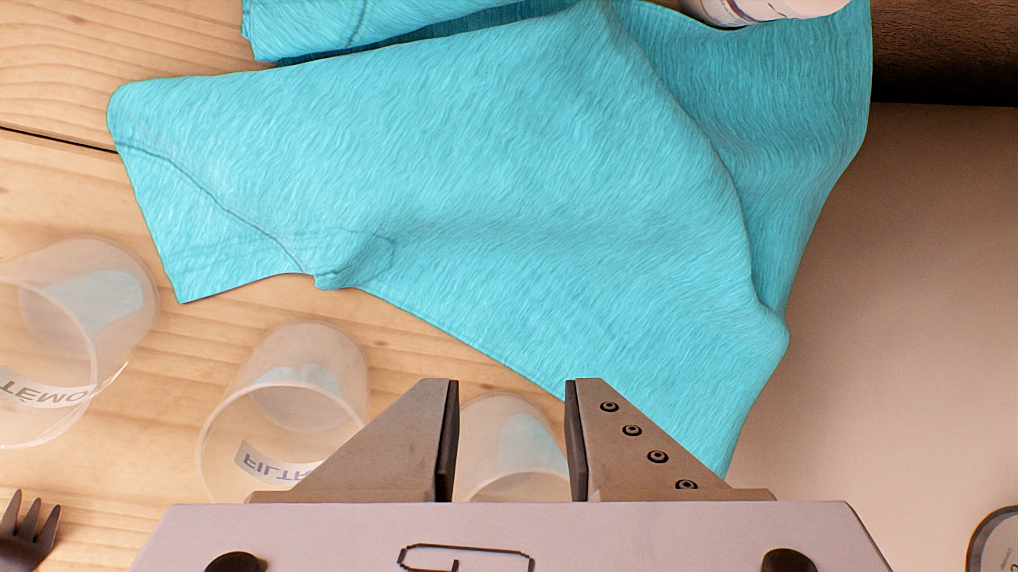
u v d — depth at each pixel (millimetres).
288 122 306
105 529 367
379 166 304
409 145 306
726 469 428
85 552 368
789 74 367
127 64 319
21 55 311
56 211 328
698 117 359
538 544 91
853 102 377
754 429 666
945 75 981
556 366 383
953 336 479
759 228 380
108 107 311
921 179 610
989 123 652
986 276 483
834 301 596
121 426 356
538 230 338
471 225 330
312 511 96
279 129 306
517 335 376
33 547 361
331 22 306
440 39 313
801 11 262
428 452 132
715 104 363
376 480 124
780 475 626
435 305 365
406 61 311
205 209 329
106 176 328
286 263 344
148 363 351
